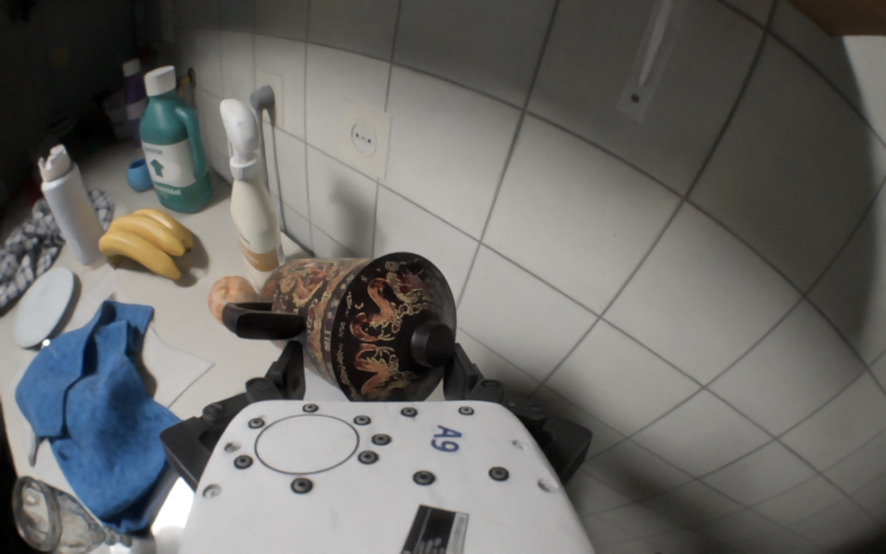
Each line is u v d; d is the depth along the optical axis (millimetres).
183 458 78
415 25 270
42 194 432
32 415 160
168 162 435
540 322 375
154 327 358
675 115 192
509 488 70
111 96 690
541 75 238
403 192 396
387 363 150
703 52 155
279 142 498
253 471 66
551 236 312
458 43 260
